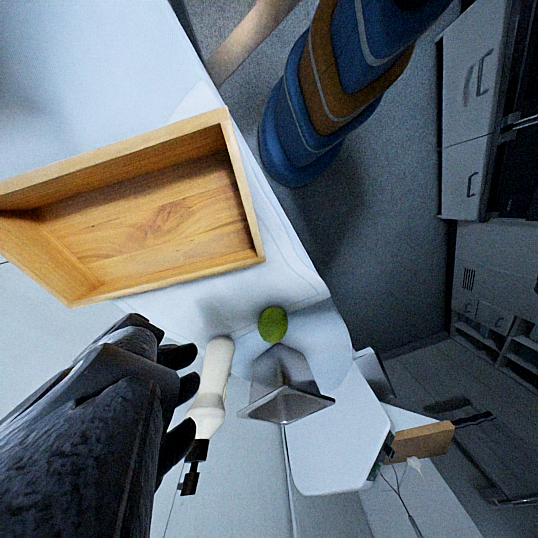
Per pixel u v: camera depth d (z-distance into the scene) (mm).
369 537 690
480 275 1108
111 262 185
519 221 758
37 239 151
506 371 1411
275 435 535
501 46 544
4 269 230
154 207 156
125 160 109
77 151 139
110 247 175
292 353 299
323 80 344
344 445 429
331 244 1178
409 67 715
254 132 805
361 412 460
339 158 889
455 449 1279
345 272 1329
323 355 353
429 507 698
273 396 217
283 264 216
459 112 721
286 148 674
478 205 852
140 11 103
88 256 180
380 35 243
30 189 113
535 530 934
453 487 1168
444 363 1691
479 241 995
